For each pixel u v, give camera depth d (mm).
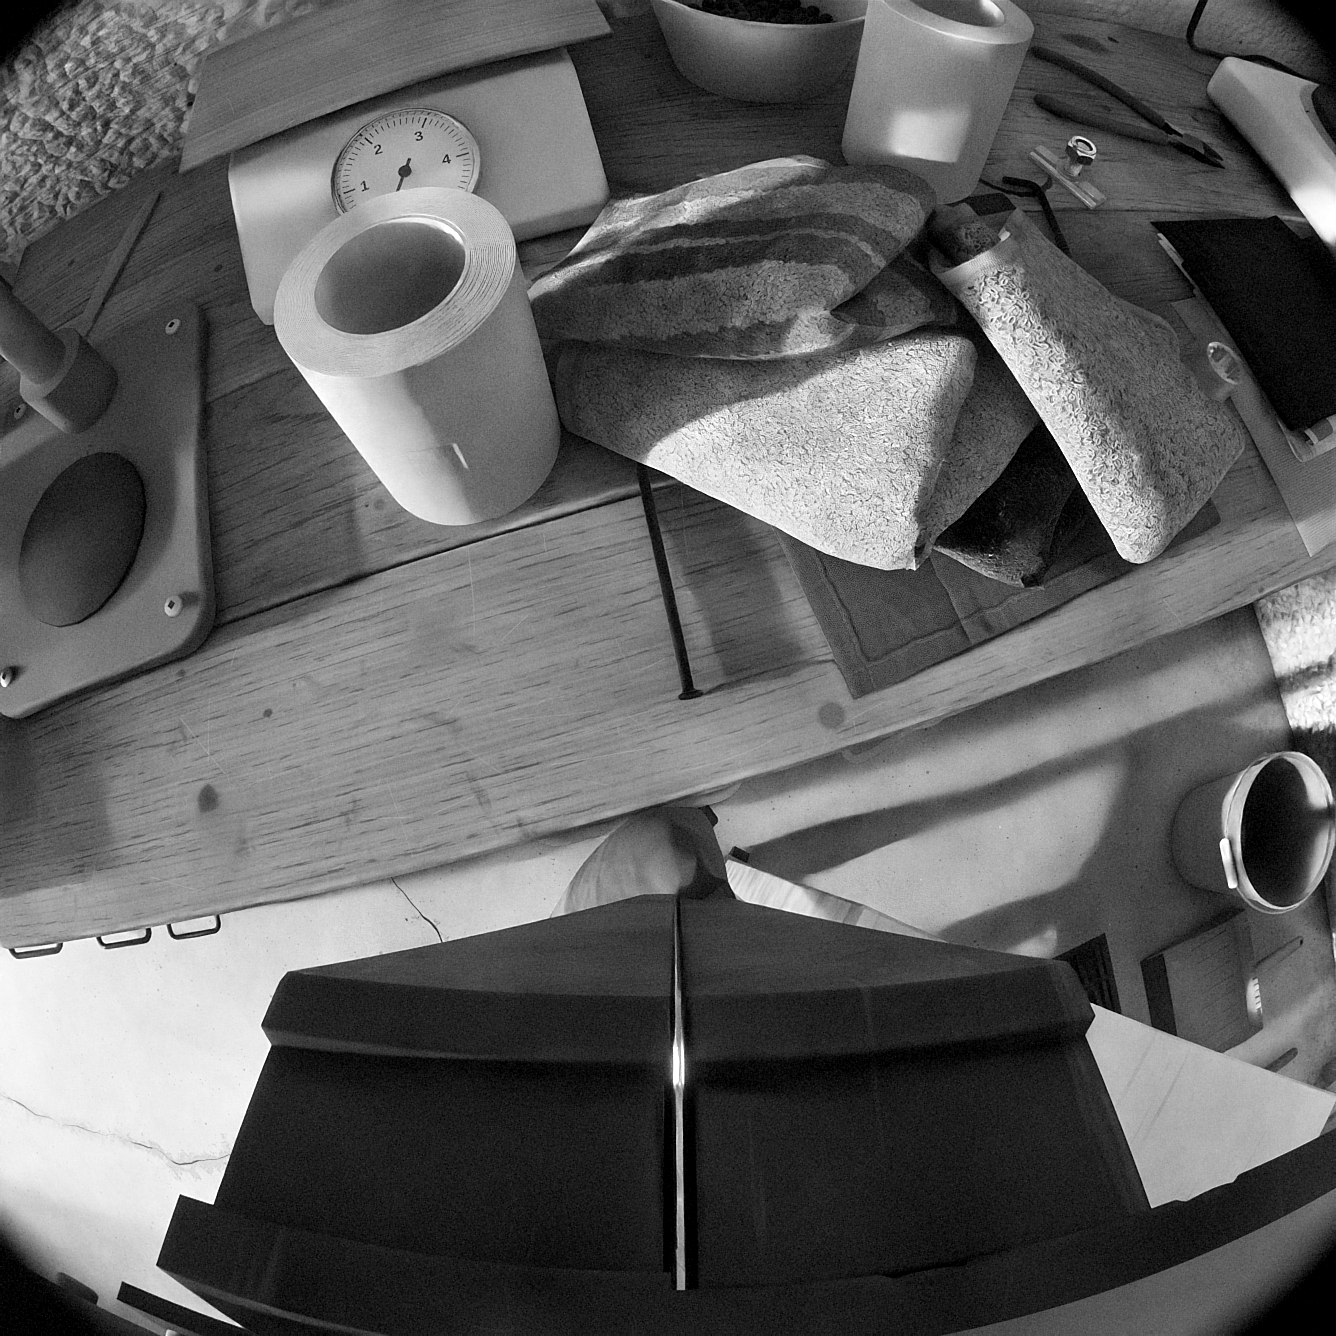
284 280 216
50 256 371
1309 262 348
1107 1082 277
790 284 237
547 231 344
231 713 301
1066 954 1081
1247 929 1038
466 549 316
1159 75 413
